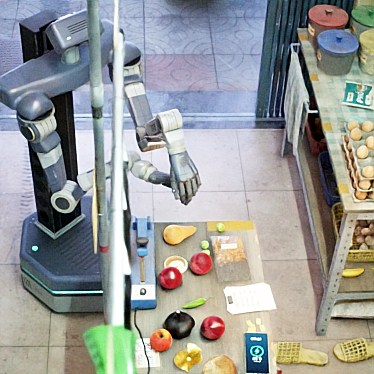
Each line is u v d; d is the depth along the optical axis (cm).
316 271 375.9
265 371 247.6
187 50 494.0
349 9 402.6
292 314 358.3
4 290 362.2
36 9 521.5
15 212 395.8
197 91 466.1
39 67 282.7
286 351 339.0
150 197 405.9
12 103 275.8
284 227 394.7
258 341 255.3
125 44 296.9
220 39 503.4
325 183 360.8
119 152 113.9
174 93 464.1
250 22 518.0
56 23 268.0
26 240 350.5
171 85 469.3
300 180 417.9
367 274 336.6
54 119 281.6
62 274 338.1
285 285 369.7
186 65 483.3
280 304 362.0
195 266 270.8
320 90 344.1
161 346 248.8
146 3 529.7
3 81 276.7
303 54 363.2
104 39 295.6
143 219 279.4
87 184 288.5
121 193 108.6
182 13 522.6
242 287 270.7
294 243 387.6
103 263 183.0
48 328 348.8
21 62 480.0
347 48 342.8
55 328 348.9
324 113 333.5
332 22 356.4
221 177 417.5
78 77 285.2
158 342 248.5
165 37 503.0
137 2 530.2
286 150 430.5
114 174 110.8
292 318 356.8
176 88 467.5
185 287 270.8
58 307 348.5
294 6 402.0
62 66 283.4
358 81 349.6
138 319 261.1
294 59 364.3
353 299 351.0
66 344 343.4
